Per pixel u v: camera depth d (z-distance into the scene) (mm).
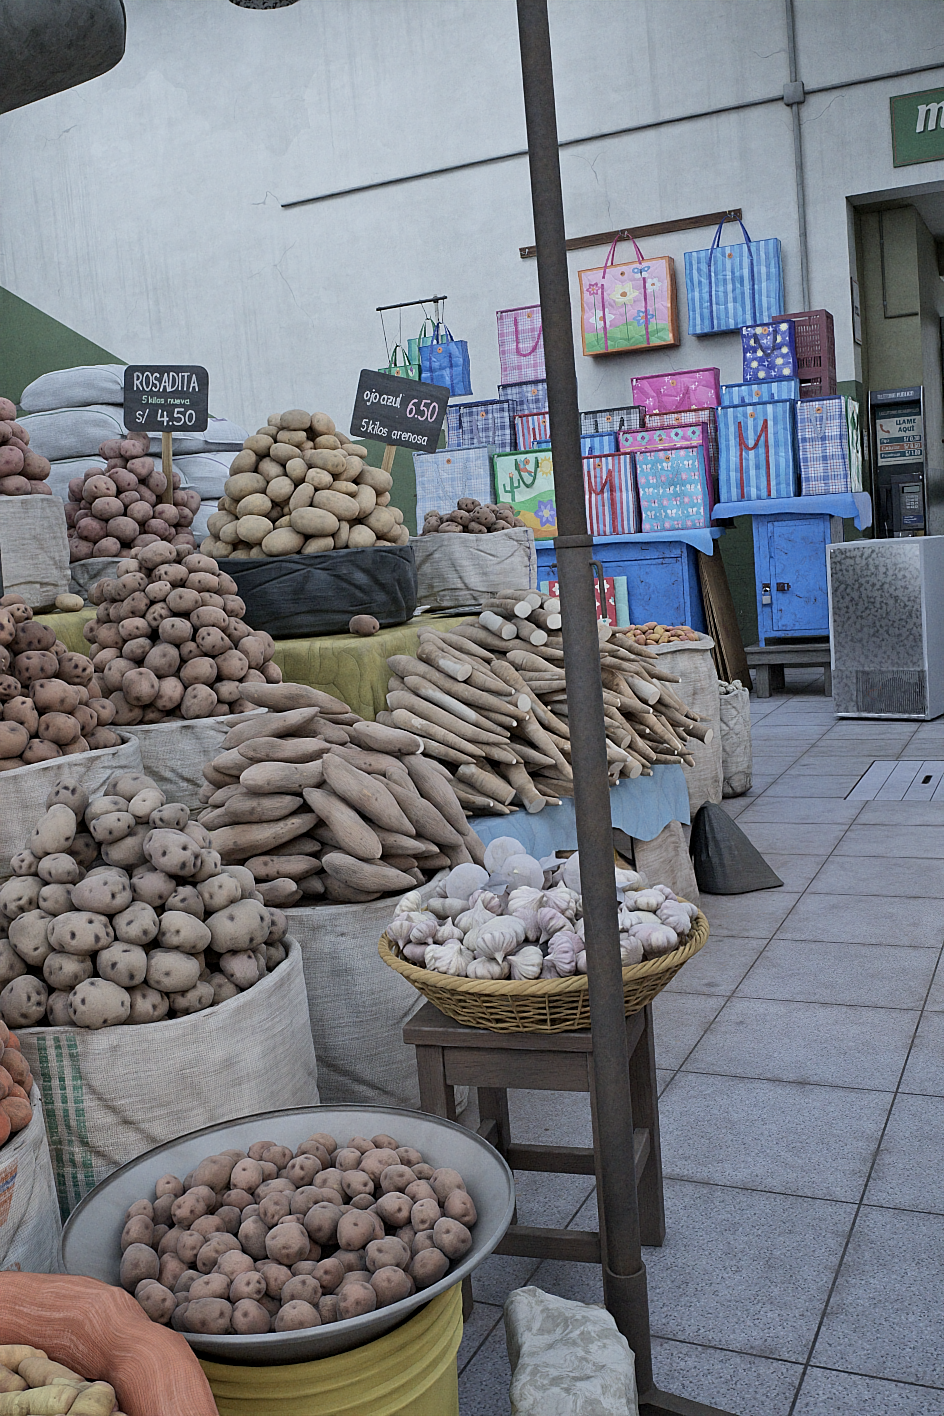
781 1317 1648
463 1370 1596
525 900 1684
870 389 8623
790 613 7135
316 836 2156
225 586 2780
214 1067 1648
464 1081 1644
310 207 9532
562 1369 1283
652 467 7169
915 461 8560
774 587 7147
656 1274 1771
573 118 8586
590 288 8568
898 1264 1740
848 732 5933
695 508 7093
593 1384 1255
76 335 10644
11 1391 912
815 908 3356
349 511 3379
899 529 8569
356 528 3415
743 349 7160
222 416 10151
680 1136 2171
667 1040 2582
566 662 1394
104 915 1683
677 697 3557
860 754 5384
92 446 6175
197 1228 1192
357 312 9503
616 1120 1439
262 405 9978
